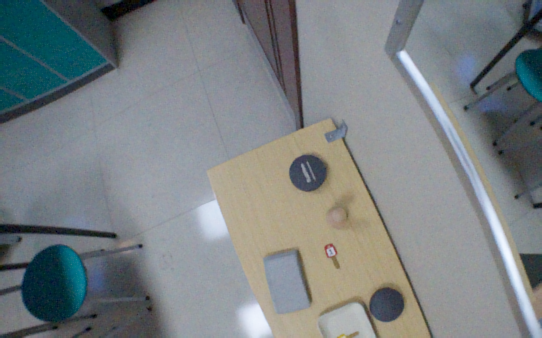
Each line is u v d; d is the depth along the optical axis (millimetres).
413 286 548
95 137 1403
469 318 331
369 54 321
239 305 1226
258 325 1207
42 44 1138
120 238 1286
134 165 1363
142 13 1592
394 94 312
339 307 527
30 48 1131
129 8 1569
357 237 554
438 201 317
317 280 538
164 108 1427
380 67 312
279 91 1363
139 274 1250
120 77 1483
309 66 618
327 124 601
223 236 1289
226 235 1290
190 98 1435
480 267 269
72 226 1298
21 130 1425
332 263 544
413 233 441
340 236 554
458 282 335
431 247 388
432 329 516
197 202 1321
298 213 564
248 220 562
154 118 1416
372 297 518
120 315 1206
